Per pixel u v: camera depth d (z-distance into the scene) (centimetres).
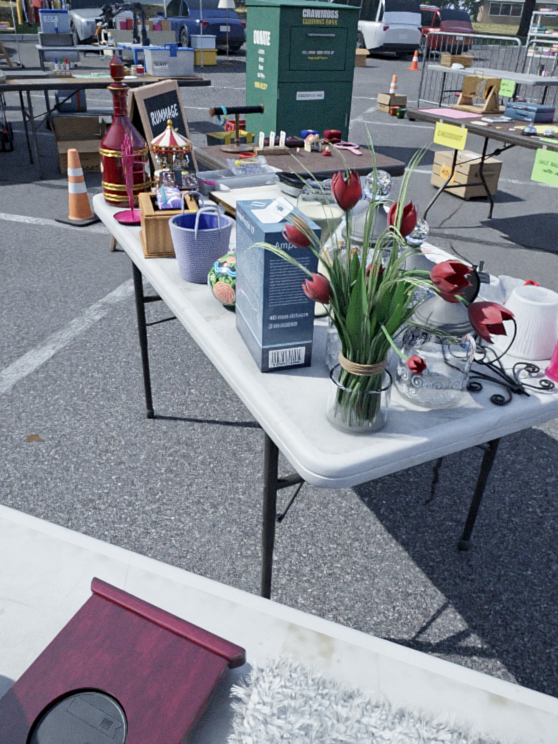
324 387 100.6
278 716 47.2
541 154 313.5
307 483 189.7
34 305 293.2
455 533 173.3
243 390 102.4
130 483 187.0
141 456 198.3
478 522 177.3
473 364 108.9
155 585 65.2
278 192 187.5
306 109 581.3
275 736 45.5
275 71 554.7
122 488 184.9
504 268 357.4
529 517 179.7
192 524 173.1
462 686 56.4
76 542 70.0
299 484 130.0
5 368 242.5
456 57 748.9
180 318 128.7
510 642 143.3
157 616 57.0
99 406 221.9
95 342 263.4
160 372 243.7
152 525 172.2
